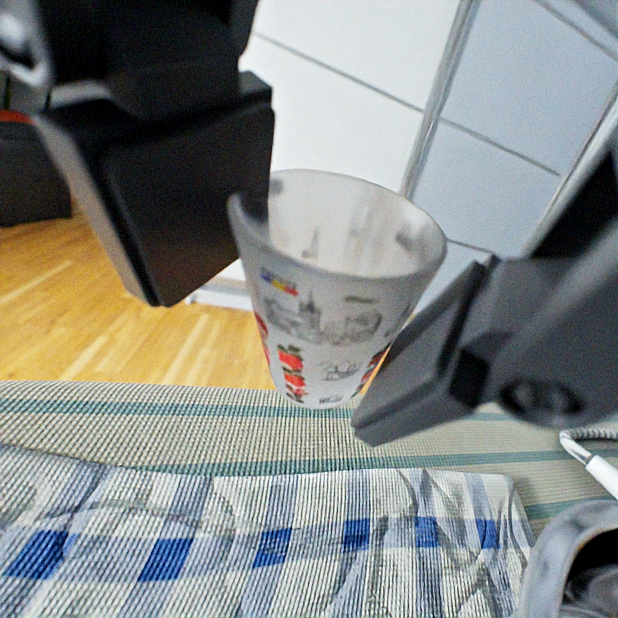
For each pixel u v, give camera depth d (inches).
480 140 56.08
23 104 74.46
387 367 2.63
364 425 2.35
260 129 2.04
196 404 5.17
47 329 43.20
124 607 3.02
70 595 2.97
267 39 42.78
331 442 5.42
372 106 50.31
